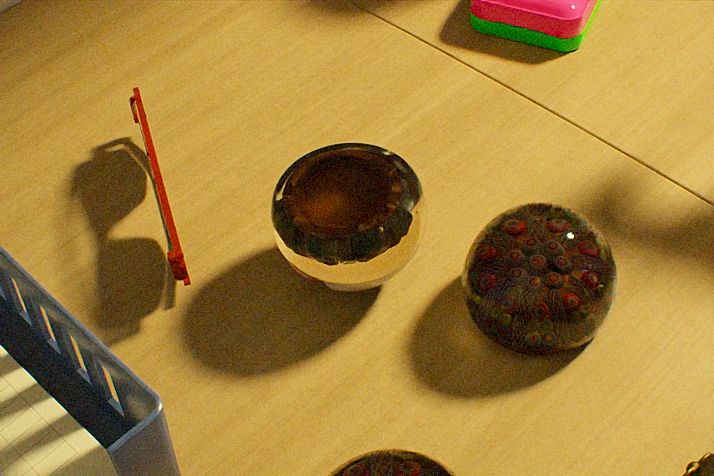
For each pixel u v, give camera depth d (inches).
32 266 21.98
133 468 16.77
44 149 24.28
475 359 19.87
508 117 24.01
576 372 19.53
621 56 25.19
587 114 23.94
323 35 26.28
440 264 21.38
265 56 25.90
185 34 26.68
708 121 23.60
